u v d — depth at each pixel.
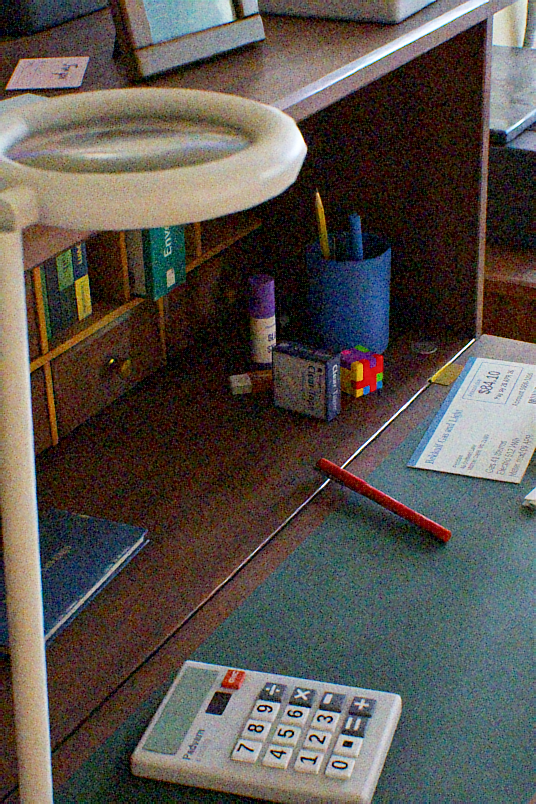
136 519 1.153
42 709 0.631
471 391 1.327
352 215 1.325
